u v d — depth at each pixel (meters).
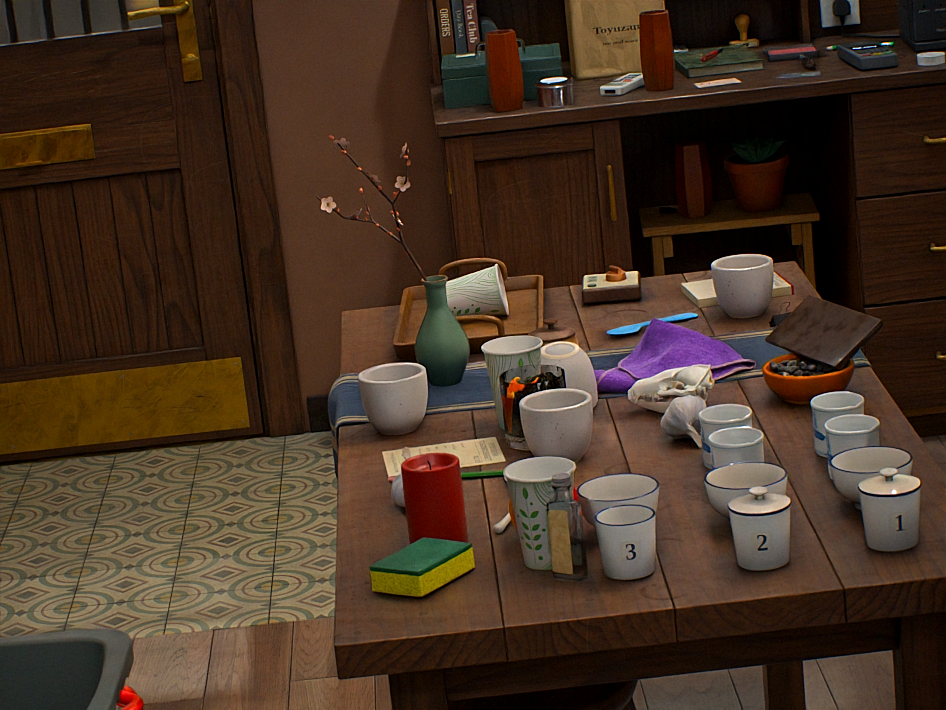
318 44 5.718
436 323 3.529
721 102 5.162
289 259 5.849
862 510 2.764
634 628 2.677
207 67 5.729
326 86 5.744
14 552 5.361
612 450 3.200
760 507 2.727
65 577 5.176
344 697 4.425
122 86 5.738
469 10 5.556
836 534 2.824
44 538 5.427
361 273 5.861
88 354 5.915
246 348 5.905
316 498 5.486
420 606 2.757
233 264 5.851
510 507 2.904
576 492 2.897
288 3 5.692
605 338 3.702
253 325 5.889
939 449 5.333
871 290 5.280
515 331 3.771
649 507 2.783
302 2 5.692
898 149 5.201
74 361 5.913
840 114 5.298
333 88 5.745
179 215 5.831
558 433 3.133
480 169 5.208
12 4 5.713
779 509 2.722
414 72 5.738
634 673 2.785
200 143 5.775
